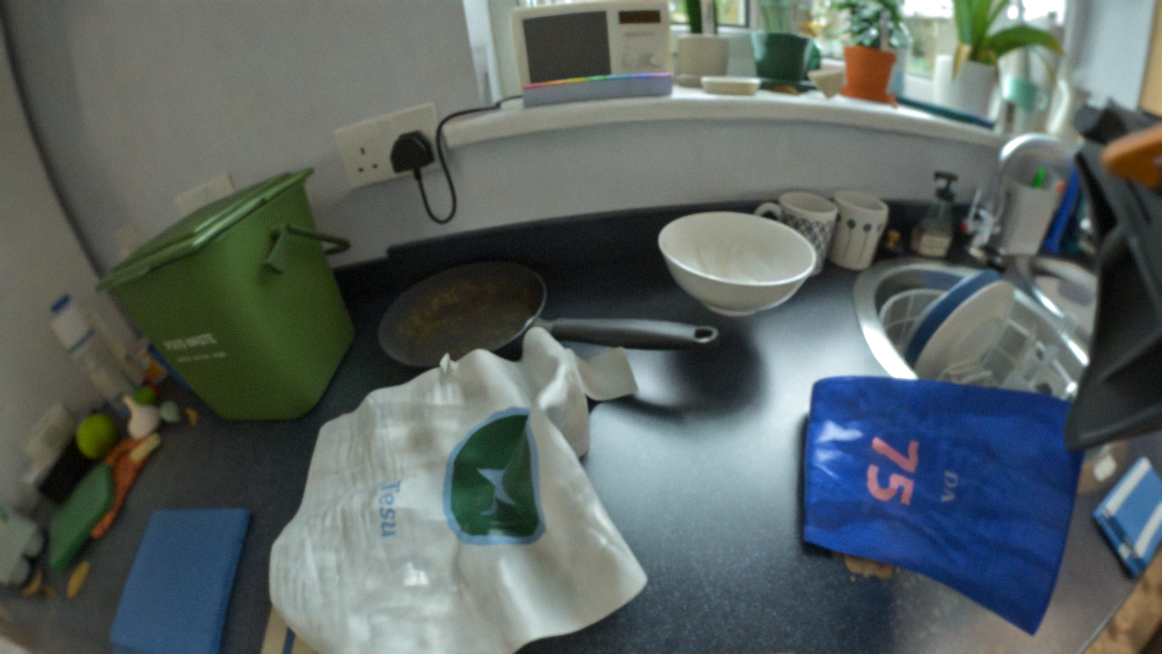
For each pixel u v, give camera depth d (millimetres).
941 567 154
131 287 221
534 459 227
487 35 478
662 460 293
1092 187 60
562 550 213
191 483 284
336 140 405
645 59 454
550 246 523
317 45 333
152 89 294
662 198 509
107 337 363
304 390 352
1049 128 497
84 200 344
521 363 363
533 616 183
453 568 230
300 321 350
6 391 198
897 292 533
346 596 191
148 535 216
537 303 443
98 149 307
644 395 349
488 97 463
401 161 407
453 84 394
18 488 188
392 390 336
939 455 173
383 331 404
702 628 190
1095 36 331
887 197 516
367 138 411
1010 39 368
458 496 279
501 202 495
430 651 175
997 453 129
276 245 293
